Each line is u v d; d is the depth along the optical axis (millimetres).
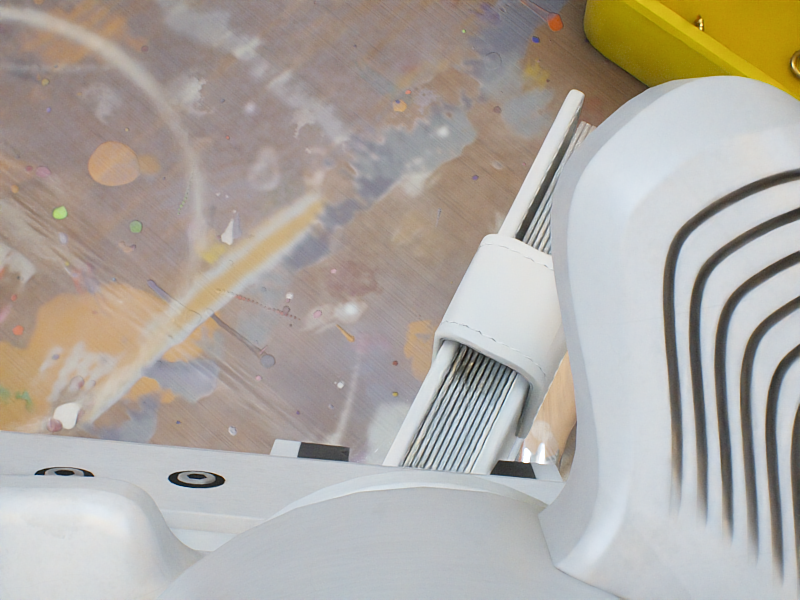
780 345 121
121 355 435
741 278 120
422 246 457
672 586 124
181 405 431
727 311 123
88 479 168
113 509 162
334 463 227
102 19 475
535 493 221
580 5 496
